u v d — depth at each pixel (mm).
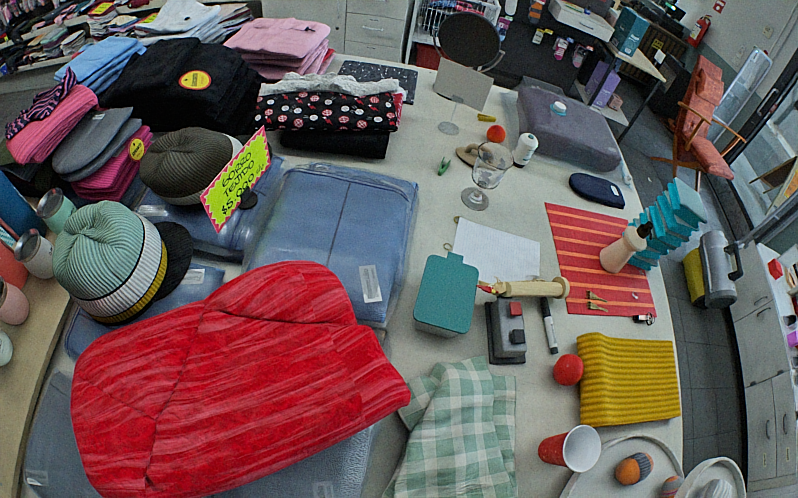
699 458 1058
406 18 1884
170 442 351
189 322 457
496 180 698
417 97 1017
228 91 796
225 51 754
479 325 632
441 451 455
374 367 425
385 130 780
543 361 601
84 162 545
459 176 840
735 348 1406
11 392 371
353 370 424
